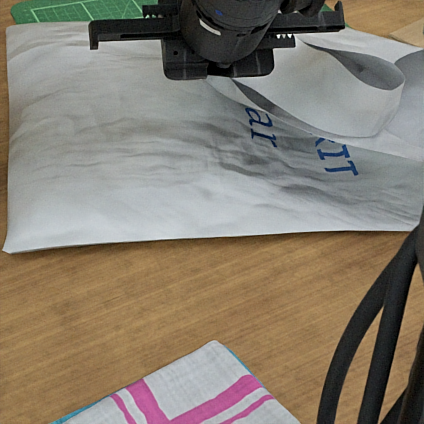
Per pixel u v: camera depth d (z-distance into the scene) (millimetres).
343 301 675
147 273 692
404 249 283
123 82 822
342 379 337
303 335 649
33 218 691
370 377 301
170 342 641
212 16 597
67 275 688
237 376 598
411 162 775
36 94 825
